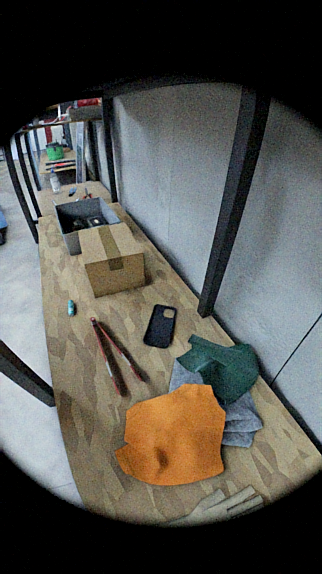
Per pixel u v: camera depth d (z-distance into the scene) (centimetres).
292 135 32.0
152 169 87.0
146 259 92.5
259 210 45.6
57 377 52.7
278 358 54.8
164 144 71.4
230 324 71.3
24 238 134.9
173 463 39.5
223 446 43.7
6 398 62.4
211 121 47.9
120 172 129.2
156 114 68.7
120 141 111.3
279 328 51.4
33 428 57.2
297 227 38.6
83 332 63.4
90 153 202.4
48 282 78.6
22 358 73.7
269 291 50.9
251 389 53.5
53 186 155.4
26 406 61.7
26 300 94.6
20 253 121.9
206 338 64.4
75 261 88.9
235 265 59.5
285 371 53.6
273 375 58.6
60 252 93.3
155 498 35.9
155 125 72.2
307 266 39.4
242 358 58.0
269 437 45.0
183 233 81.0
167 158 73.0
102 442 42.9
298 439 44.4
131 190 120.7
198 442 39.9
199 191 63.2
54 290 75.7
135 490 36.8
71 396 49.6
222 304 71.9
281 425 46.9
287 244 42.0
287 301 46.7
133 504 34.7
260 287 53.3
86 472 38.3
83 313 68.8
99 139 152.5
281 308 48.9
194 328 66.9
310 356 44.8
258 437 45.1
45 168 213.8
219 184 54.3
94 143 162.5
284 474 38.9
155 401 47.3
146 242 102.7
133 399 50.4
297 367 49.3
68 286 77.6
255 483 38.0
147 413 46.7
